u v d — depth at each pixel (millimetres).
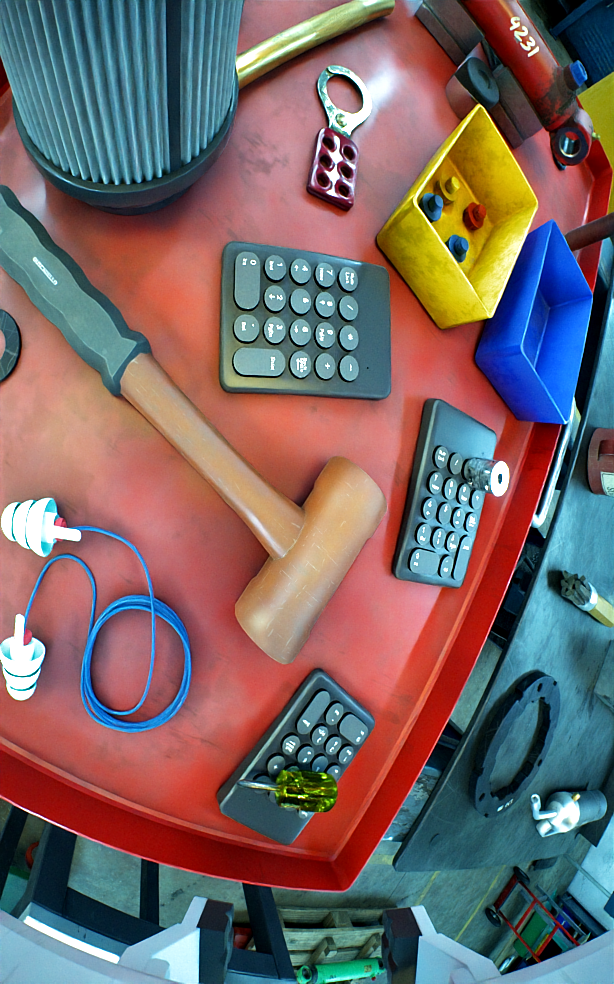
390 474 287
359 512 217
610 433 378
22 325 179
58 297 162
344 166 244
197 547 234
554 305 345
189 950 70
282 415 249
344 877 280
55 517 183
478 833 392
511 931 2816
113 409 207
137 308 207
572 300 323
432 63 276
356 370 248
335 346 245
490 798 367
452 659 319
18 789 170
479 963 59
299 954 1371
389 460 285
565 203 372
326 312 238
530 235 292
